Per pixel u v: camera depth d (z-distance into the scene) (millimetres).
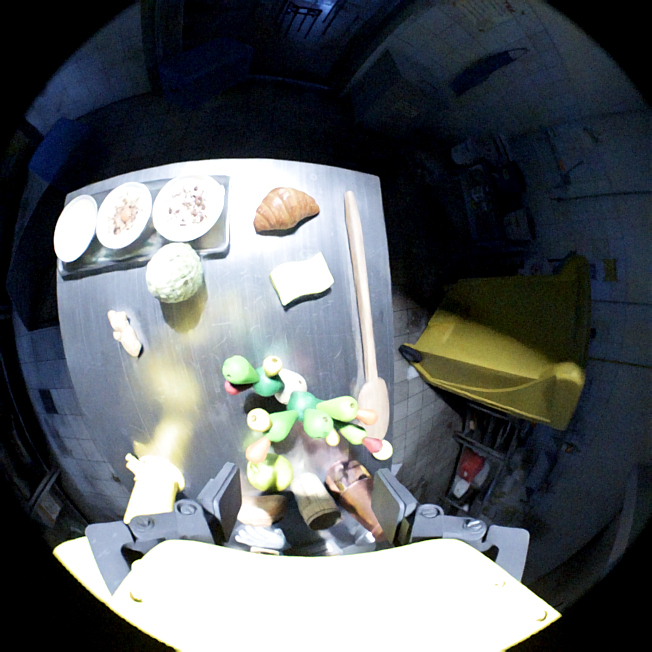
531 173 1372
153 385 287
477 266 1836
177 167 273
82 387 196
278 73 960
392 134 1309
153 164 735
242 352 370
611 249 786
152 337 287
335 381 463
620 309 770
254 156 1030
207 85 651
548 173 1189
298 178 391
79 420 536
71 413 501
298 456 432
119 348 252
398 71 685
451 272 1897
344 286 457
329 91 1182
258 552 346
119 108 425
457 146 1675
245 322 370
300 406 265
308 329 427
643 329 503
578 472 891
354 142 1330
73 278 184
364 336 464
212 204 286
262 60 861
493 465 2103
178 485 286
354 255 438
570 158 873
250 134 989
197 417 329
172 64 366
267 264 381
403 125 1179
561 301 776
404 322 1636
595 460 738
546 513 1031
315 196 412
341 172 434
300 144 1150
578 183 915
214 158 918
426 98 847
